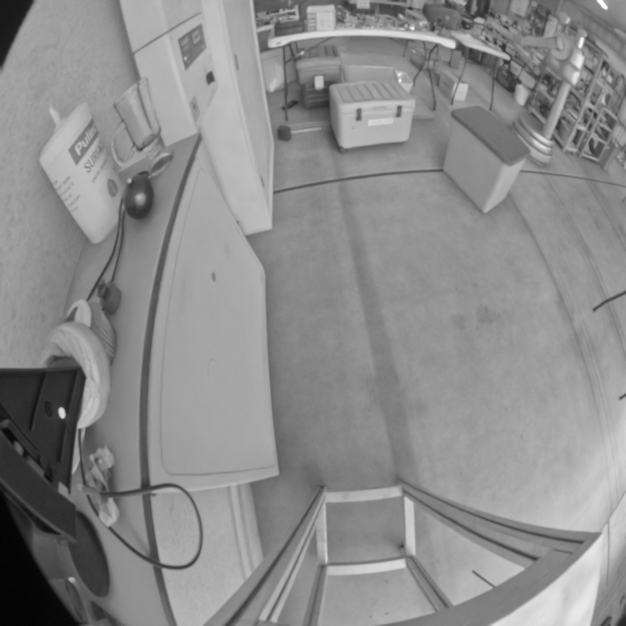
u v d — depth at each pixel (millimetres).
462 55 3933
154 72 406
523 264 1444
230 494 715
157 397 401
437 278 1381
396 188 1716
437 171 1847
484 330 1233
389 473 929
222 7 574
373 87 1752
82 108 162
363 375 1135
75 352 97
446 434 998
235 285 950
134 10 251
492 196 1499
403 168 1829
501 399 1055
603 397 957
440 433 1002
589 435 867
